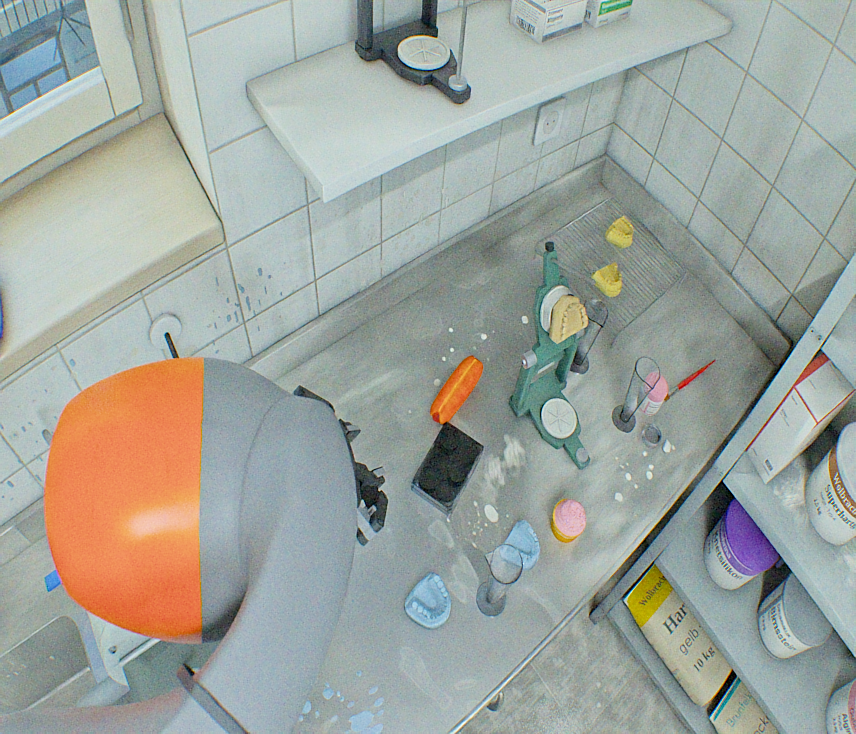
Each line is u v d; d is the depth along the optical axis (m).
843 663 1.203
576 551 0.953
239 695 0.203
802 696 1.163
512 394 1.112
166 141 0.896
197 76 0.644
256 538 0.236
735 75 1.042
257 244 0.879
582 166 1.403
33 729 0.166
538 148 1.238
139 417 0.239
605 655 1.717
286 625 0.226
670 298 1.287
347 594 0.887
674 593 1.589
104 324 0.755
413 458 1.024
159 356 0.867
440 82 0.685
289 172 0.838
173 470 0.236
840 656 1.213
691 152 1.221
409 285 1.197
